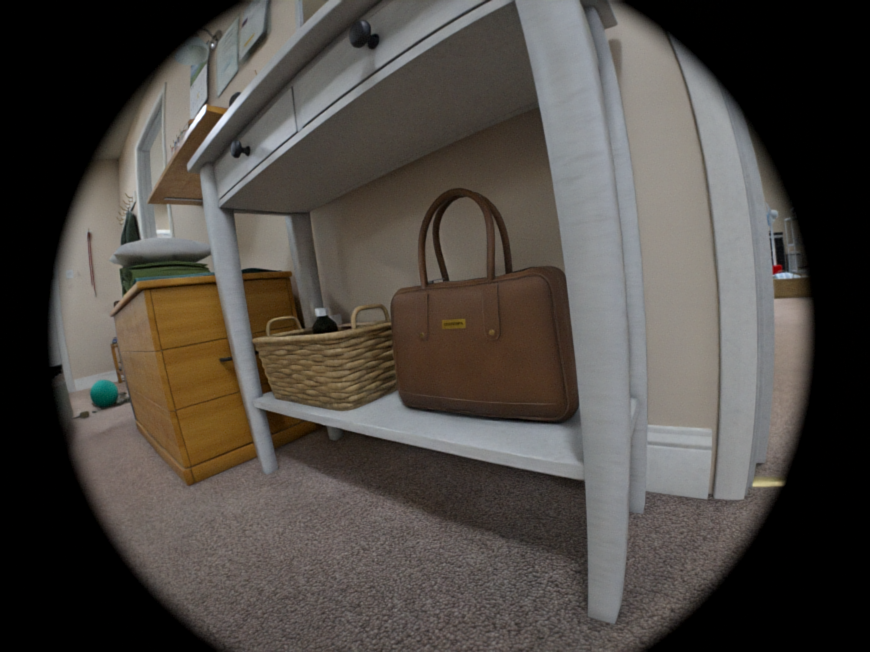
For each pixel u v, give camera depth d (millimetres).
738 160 392
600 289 278
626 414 290
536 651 309
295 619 385
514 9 289
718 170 410
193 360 817
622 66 463
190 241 1255
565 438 388
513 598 387
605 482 304
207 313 849
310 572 472
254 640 348
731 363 444
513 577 420
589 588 333
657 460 526
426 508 606
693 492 496
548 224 590
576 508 539
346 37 408
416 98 443
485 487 647
